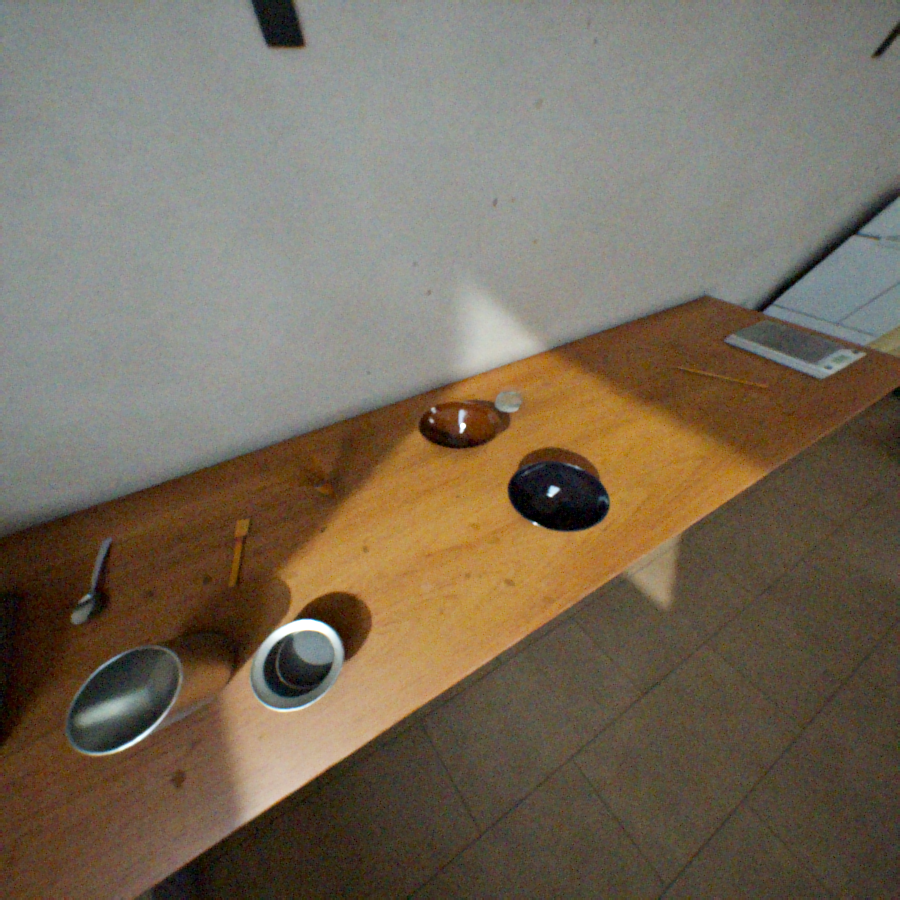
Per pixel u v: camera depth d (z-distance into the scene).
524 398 0.547
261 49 0.177
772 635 0.926
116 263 0.225
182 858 0.225
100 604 0.331
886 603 0.979
